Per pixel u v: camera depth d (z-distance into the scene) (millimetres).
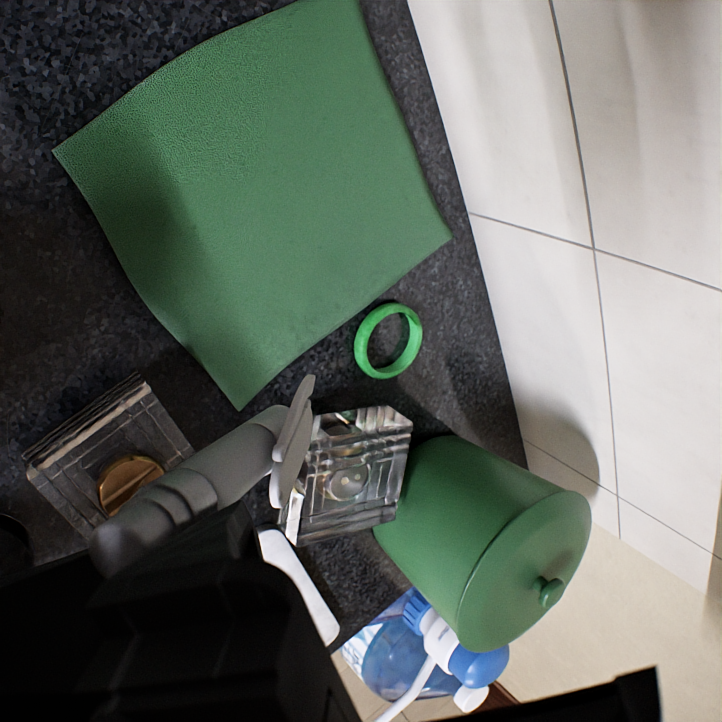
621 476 616
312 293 508
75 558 126
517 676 1537
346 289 524
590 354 547
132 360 448
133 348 445
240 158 435
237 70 408
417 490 599
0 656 102
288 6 409
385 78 472
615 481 631
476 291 617
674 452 524
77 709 89
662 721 60
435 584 554
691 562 593
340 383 563
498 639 566
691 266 398
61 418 433
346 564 656
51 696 85
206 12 387
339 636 696
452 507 562
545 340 593
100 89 370
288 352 514
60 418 432
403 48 476
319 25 427
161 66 385
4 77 336
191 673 73
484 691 1117
